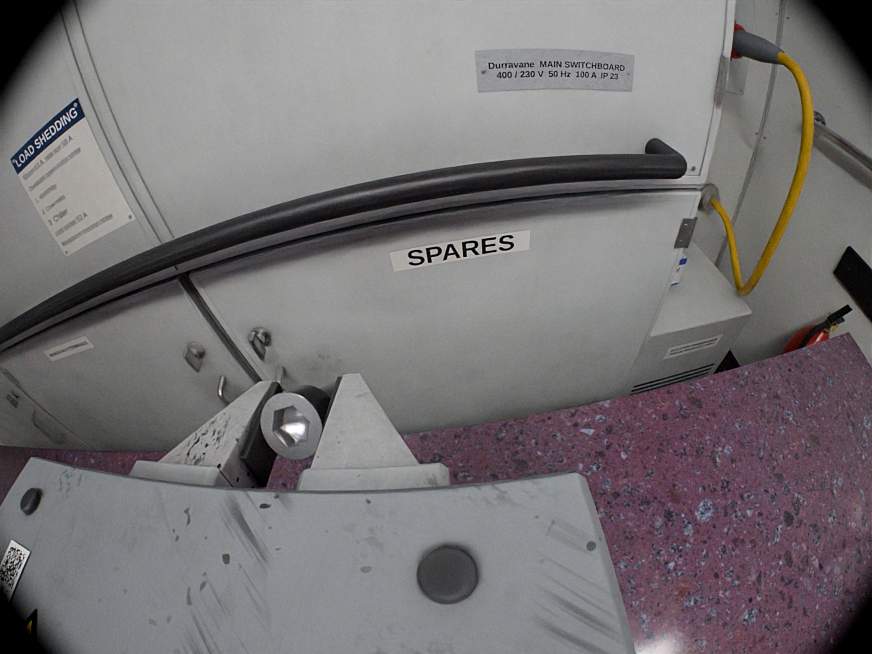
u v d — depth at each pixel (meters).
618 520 0.284
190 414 0.600
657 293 0.524
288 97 0.266
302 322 0.472
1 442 0.632
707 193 0.926
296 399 0.087
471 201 0.379
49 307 0.292
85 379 0.482
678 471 0.301
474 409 0.699
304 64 0.246
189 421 0.618
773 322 0.935
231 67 0.230
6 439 0.620
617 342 0.605
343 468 0.068
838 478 0.237
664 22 0.227
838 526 0.203
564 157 0.296
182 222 0.332
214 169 0.300
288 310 0.453
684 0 0.204
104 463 0.366
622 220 0.414
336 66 0.254
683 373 0.953
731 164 0.866
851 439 0.257
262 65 0.237
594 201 0.389
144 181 0.284
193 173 0.296
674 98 0.292
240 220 0.293
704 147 0.337
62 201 0.258
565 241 0.431
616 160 0.294
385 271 0.431
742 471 0.283
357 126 0.300
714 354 0.909
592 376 0.676
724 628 0.190
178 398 0.559
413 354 0.552
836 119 0.455
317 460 0.073
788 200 0.495
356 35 0.235
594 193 0.389
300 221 0.299
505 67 0.272
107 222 0.301
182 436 0.659
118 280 0.296
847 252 0.556
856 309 0.565
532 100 0.299
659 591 0.233
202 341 0.468
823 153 0.550
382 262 0.421
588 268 0.469
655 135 0.328
